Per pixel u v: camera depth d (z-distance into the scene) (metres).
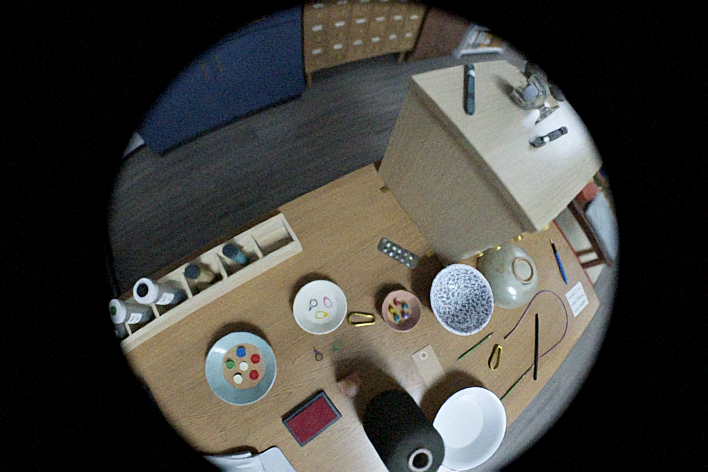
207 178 1.445
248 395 0.397
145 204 1.330
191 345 0.417
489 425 0.444
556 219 1.819
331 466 0.396
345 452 0.407
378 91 1.893
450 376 0.478
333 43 1.480
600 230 1.260
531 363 0.513
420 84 0.327
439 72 0.344
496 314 0.534
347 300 0.490
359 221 0.544
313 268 0.497
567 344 0.543
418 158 0.428
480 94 0.345
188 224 1.346
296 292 0.478
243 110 1.487
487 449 0.412
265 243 0.488
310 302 0.471
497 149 0.313
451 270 0.497
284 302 0.469
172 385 0.389
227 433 0.383
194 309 0.426
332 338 0.465
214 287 0.409
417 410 0.357
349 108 1.786
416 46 1.889
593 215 1.277
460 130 0.313
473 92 0.331
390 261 0.529
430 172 0.421
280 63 1.328
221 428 0.384
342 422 0.423
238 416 0.396
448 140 0.346
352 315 0.478
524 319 0.542
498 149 0.313
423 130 0.379
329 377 0.443
